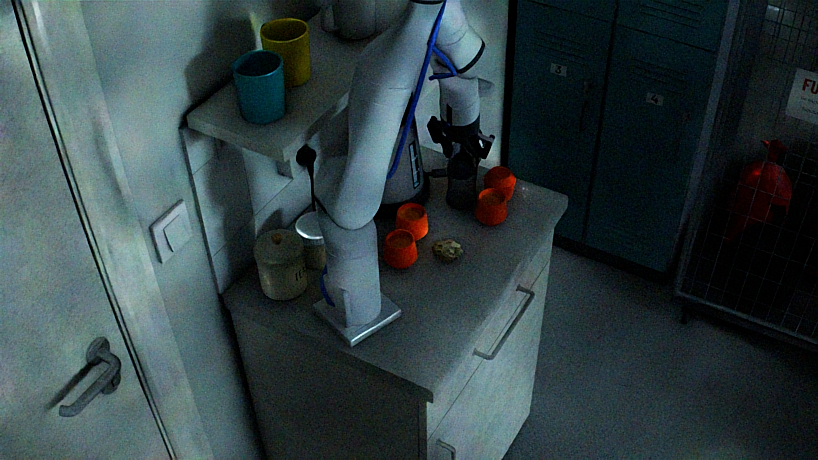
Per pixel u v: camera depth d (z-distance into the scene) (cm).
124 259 142.5
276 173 175.7
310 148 173.7
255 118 140.7
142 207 144.6
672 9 227.8
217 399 186.7
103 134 127.5
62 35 114.3
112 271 140.8
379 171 140.3
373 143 136.3
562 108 267.5
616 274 299.2
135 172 140.1
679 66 237.3
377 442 178.7
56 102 118.0
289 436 198.7
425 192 190.3
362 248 151.1
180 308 163.9
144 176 142.4
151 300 151.7
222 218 164.4
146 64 133.6
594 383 265.8
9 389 128.7
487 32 248.7
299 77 148.3
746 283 263.1
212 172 156.8
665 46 235.9
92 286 139.1
